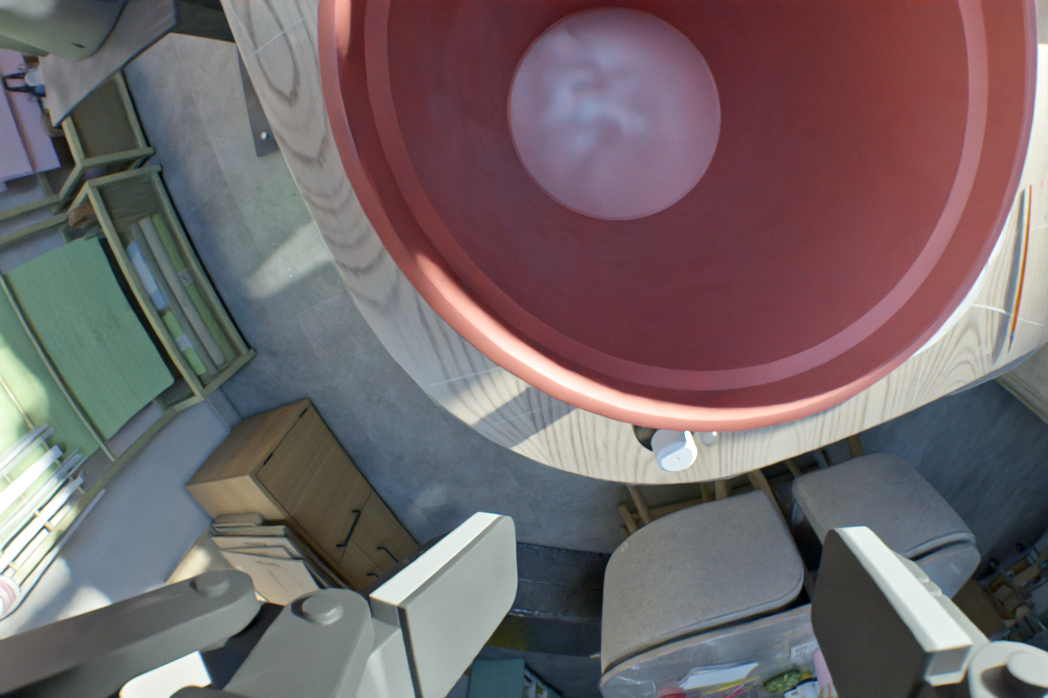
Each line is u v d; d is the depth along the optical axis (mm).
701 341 116
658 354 109
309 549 1137
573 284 135
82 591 606
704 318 128
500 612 71
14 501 461
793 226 137
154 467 988
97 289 793
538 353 93
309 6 191
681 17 172
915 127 77
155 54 726
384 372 1246
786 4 104
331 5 51
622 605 805
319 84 220
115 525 786
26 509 480
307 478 1203
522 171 233
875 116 93
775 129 158
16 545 429
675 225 217
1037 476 1396
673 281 158
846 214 111
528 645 1503
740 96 182
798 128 140
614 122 223
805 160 137
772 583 629
